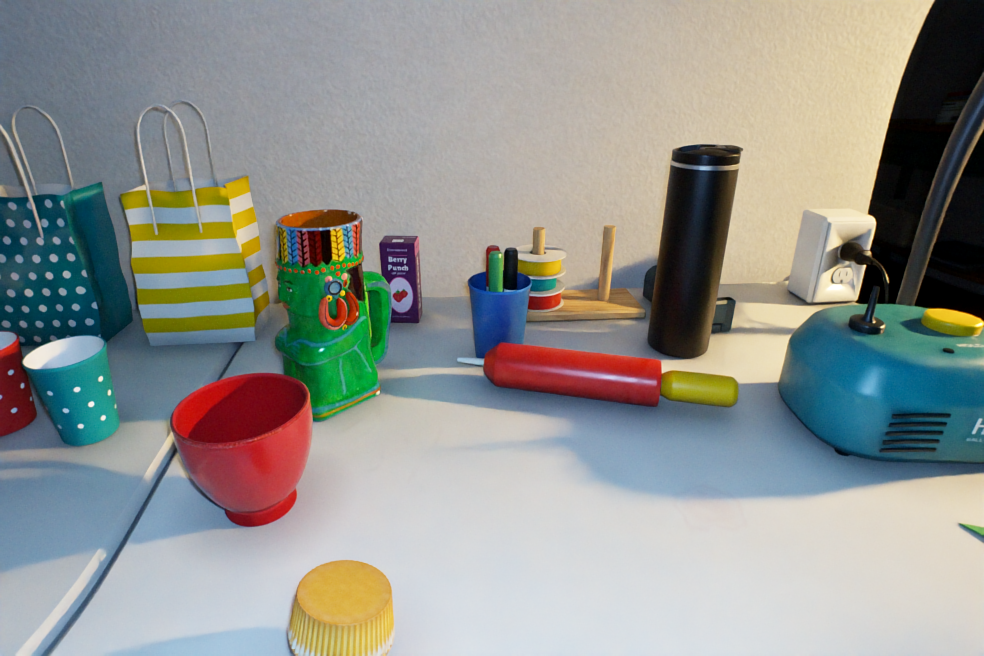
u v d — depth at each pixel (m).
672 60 0.798
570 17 0.762
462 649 0.337
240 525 0.431
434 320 0.788
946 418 0.457
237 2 0.712
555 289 0.788
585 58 0.785
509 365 0.590
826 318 0.538
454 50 0.764
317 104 0.772
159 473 0.498
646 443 0.527
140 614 0.354
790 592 0.368
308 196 0.819
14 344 0.525
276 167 0.799
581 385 0.574
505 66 0.779
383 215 0.841
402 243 0.734
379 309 0.621
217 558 0.401
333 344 0.549
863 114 0.857
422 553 0.408
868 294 2.843
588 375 0.571
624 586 0.379
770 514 0.438
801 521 0.429
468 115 0.799
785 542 0.410
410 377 0.641
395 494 0.465
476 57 0.770
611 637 0.343
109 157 0.768
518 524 0.434
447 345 0.716
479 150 0.819
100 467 0.492
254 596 0.371
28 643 0.345
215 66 0.739
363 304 0.575
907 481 0.467
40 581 0.381
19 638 0.348
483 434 0.540
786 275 0.955
